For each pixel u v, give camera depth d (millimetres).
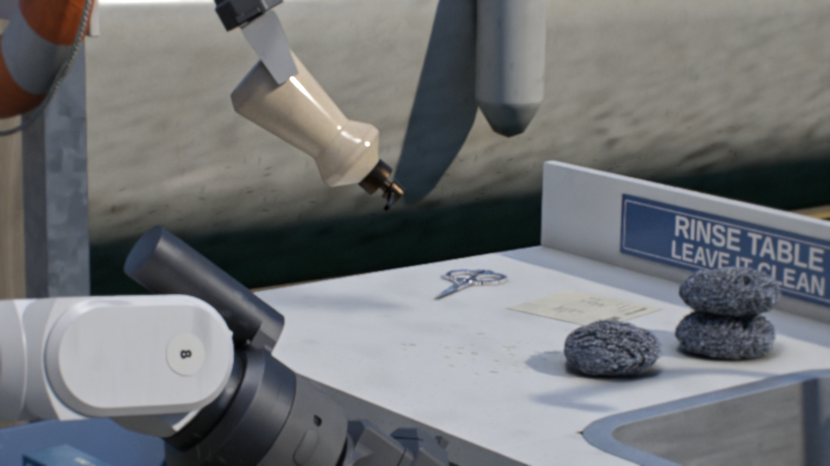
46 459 2436
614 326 1694
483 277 2015
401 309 1886
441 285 1980
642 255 2038
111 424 2619
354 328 1817
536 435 1522
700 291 1733
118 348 1098
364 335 1794
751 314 1733
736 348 1725
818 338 1808
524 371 1690
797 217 1879
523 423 1550
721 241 1950
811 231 1861
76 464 2420
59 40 2645
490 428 1537
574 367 1704
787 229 1884
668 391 1640
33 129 2917
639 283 2001
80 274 2971
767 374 1692
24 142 2943
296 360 1712
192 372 1120
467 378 1667
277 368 1180
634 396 1624
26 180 2953
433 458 1236
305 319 1845
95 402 1089
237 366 1172
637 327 1714
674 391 1640
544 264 2075
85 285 2979
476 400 1607
